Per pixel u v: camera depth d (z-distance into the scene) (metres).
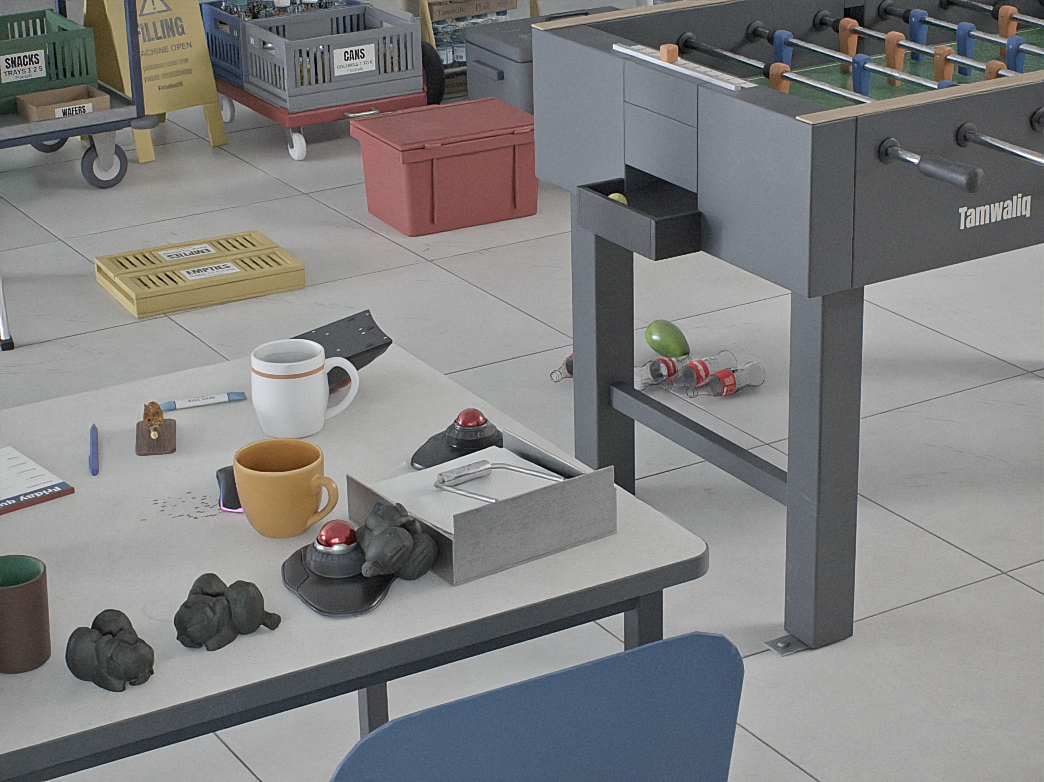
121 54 6.231
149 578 2.248
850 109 3.323
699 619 3.743
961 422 4.477
